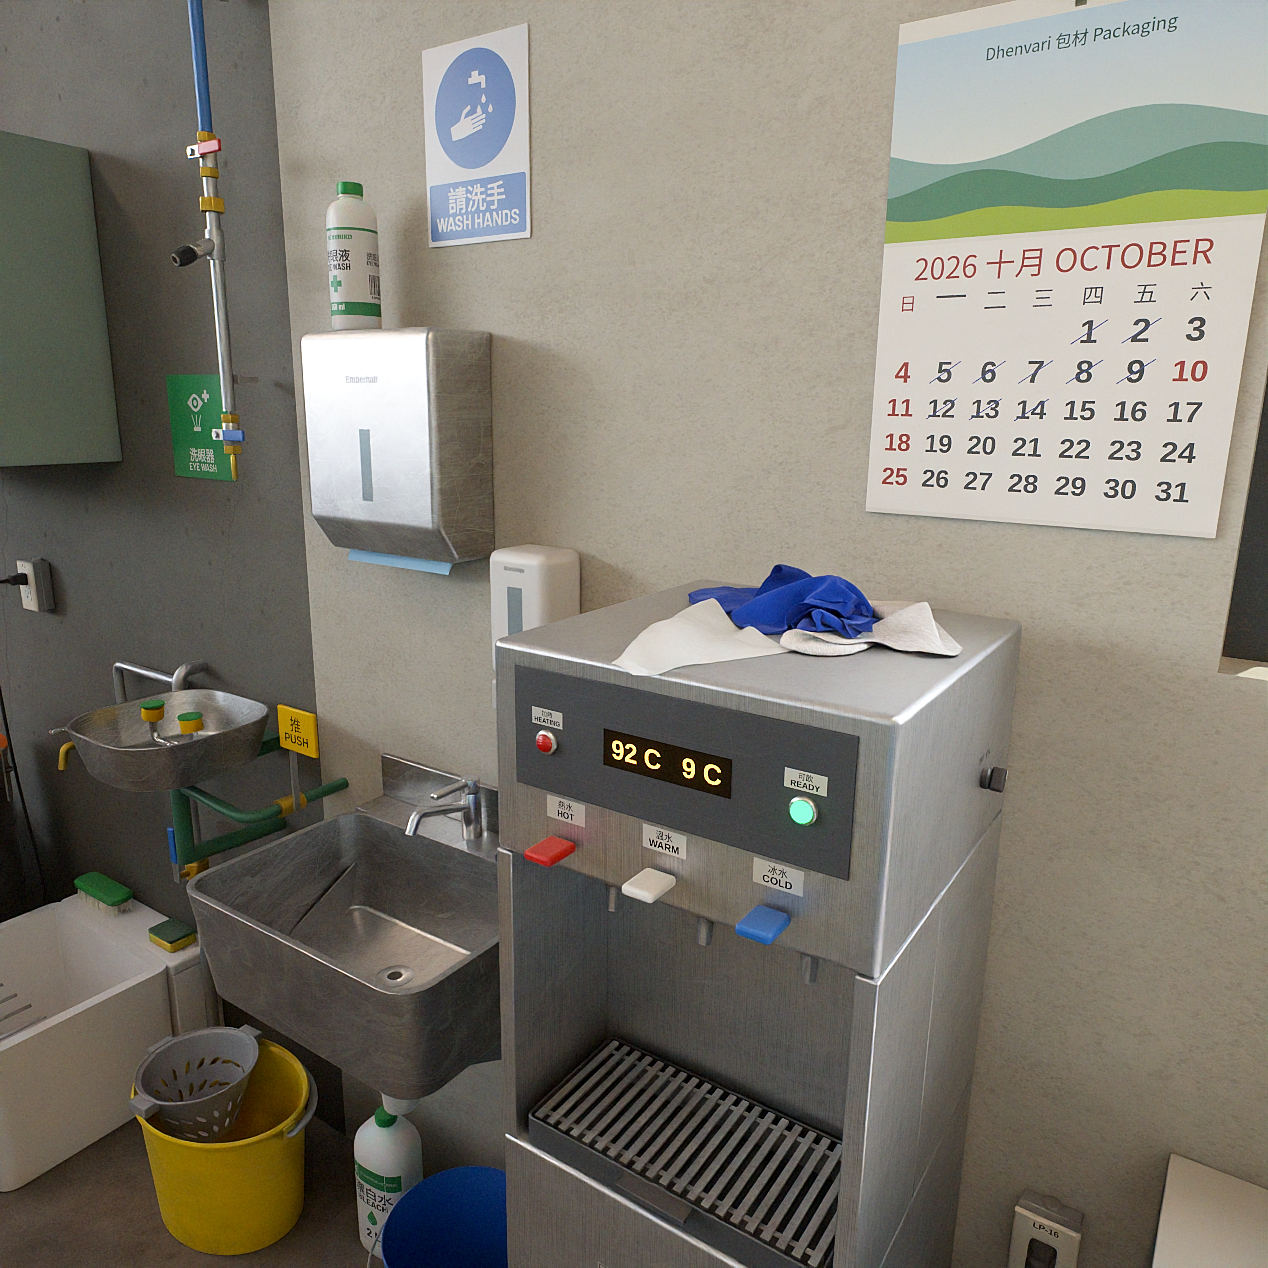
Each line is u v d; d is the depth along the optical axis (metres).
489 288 1.401
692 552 1.290
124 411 2.014
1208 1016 1.033
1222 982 1.019
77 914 2.323
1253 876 0.983
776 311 1.159
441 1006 1.209
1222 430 0.920
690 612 0.952
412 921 1.618
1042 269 0.981
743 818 0.784
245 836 1.885
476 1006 1.276
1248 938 0.996
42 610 2.331
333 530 1.528
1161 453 0.952
